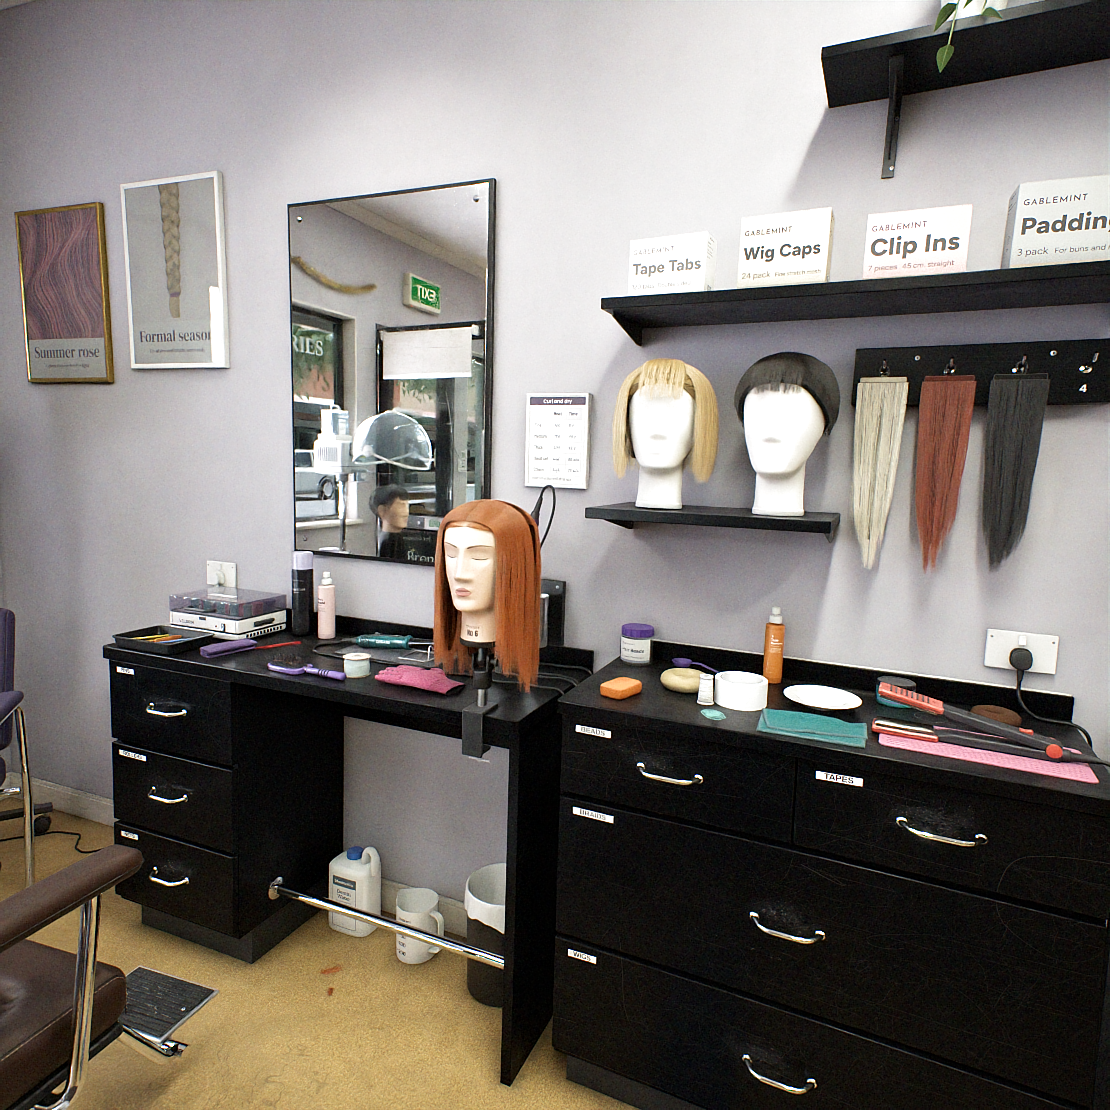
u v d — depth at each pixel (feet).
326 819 7.087
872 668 5.214
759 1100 4.548
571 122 5.712
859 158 4.958
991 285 4.122
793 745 4.209
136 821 6.508
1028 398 4.455
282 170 6.840
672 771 4.557
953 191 4.768
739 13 5.168
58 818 8.845
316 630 7.144
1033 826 3.815
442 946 5.834
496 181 6.007
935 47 4.290
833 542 5.251
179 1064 5.418
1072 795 3.700
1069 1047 3.861
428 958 6.502
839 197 5.026
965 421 4.583
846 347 5.095
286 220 6.881
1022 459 4.494
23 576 8.935
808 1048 4.395
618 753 4.690
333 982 6.229
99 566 8.394
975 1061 4.043
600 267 5.731
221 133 7.075
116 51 7.482
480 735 4.937
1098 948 3.763
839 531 5.228
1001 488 4.552
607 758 4.724
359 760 7.184
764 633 5.507
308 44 6.588
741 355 5.375
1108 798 3.651
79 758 8.859
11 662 7.136
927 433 4.664
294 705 6.565
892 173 4.878
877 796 4.095
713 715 4.582
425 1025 5.794
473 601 4.708
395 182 6.381
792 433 4.481
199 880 6.262
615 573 5.932
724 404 5.457
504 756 6.522
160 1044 4.650
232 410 7.383
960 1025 4.052
